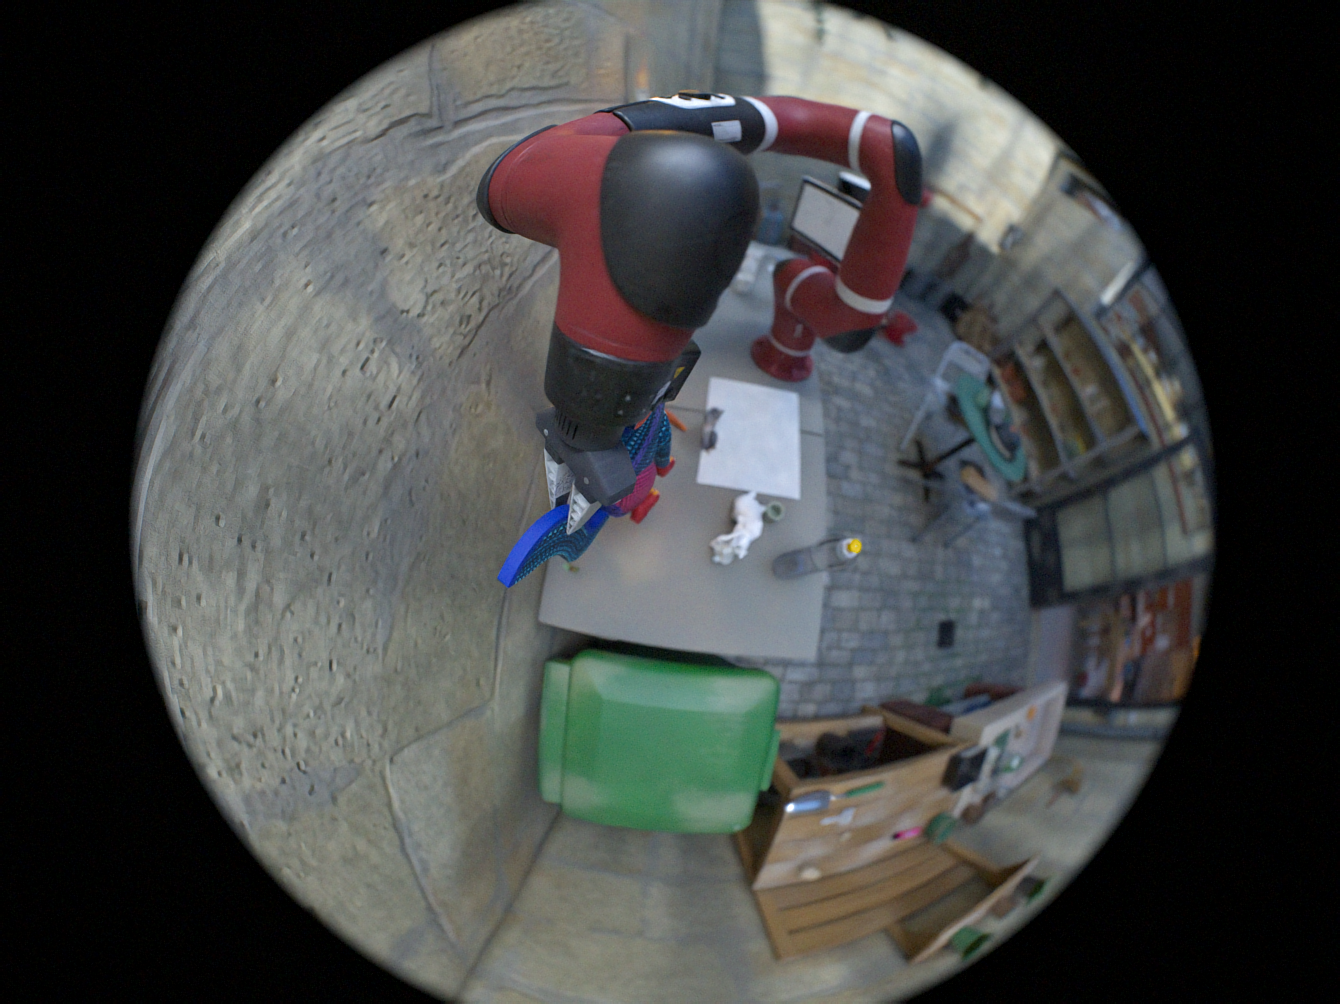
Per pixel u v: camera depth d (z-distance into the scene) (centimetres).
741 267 95.7
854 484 168.2
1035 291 102.7
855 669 138.7
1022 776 44.4
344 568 16.1
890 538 160.2
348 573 16.5
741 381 82.0
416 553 26.1
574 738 53.3
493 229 21.9
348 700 14.1
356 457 16.6
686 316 12.8
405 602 24.3
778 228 223.5
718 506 71.5
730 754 52.7
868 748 101.2
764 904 36.0
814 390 82.7
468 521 35.9
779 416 78.9
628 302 11.6
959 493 120.6
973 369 124.9
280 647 8.1
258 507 7.2
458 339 25.4
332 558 14.7
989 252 139.0
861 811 52.3
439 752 26.1
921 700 131.6
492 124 9.5
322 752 8.6
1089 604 129.1
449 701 30.8
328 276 7.3
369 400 16.5
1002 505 90.4
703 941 23.2
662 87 29.5
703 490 72.4
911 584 152.3
